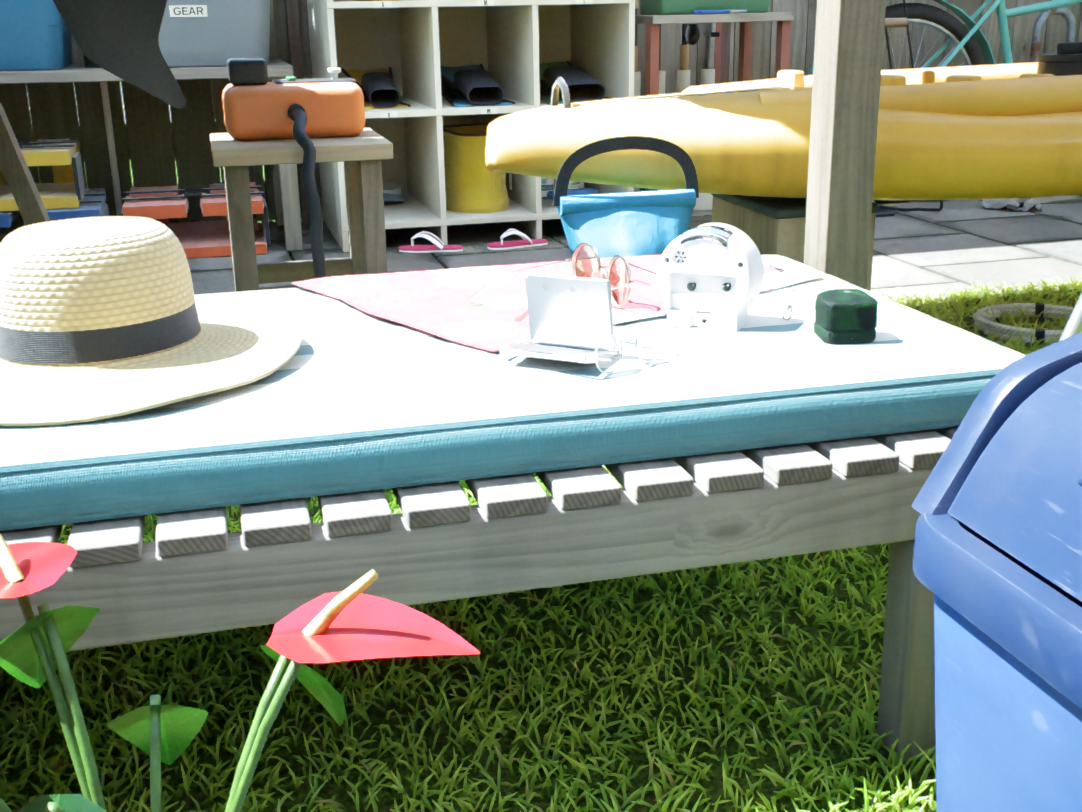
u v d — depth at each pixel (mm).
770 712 1255
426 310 1370
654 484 1035
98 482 954
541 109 2312
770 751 1211
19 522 954
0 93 3958
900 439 1124
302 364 1184
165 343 1133
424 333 1298
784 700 1261
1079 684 597
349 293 1454
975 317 2713
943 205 4331
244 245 2304
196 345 1167
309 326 1331
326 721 1258
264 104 2342
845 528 1097
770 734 1239
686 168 2168
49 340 1087
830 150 2024
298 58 4087
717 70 4465
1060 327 2679
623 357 1180
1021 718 665
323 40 3677
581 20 4178
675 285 1280
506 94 4047
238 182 2269
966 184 2231
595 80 3785
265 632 1459
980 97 2199
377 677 1356
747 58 4209
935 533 712
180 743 850
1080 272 3252
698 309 1277
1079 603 794
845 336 1202
